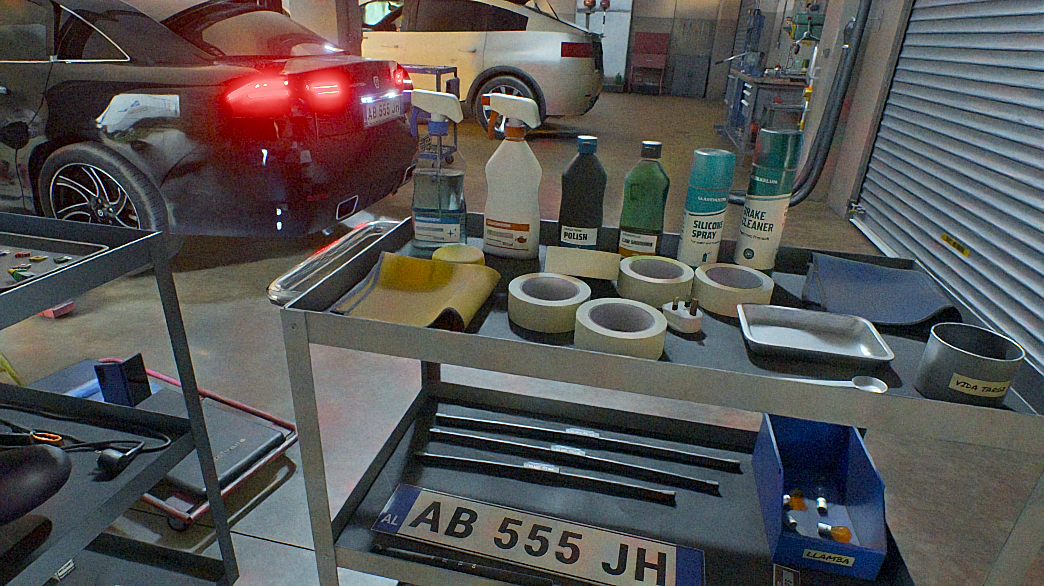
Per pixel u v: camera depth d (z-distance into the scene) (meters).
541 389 2.223
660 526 0.965
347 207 3.179
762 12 8.336
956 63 3.212
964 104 3.091
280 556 1.481
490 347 0.660
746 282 0.883
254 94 2.569
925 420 0.585
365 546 0.902
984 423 0.573
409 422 1.183
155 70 2.605
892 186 3.867
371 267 0.919
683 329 0.767
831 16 4.716
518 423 1.201
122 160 2.729
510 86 6.801
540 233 1.079
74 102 2.628
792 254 0.997
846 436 1.053
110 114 2.615
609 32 13.348
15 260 0.909
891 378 0.686
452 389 1.263
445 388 1.266
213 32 10.195
